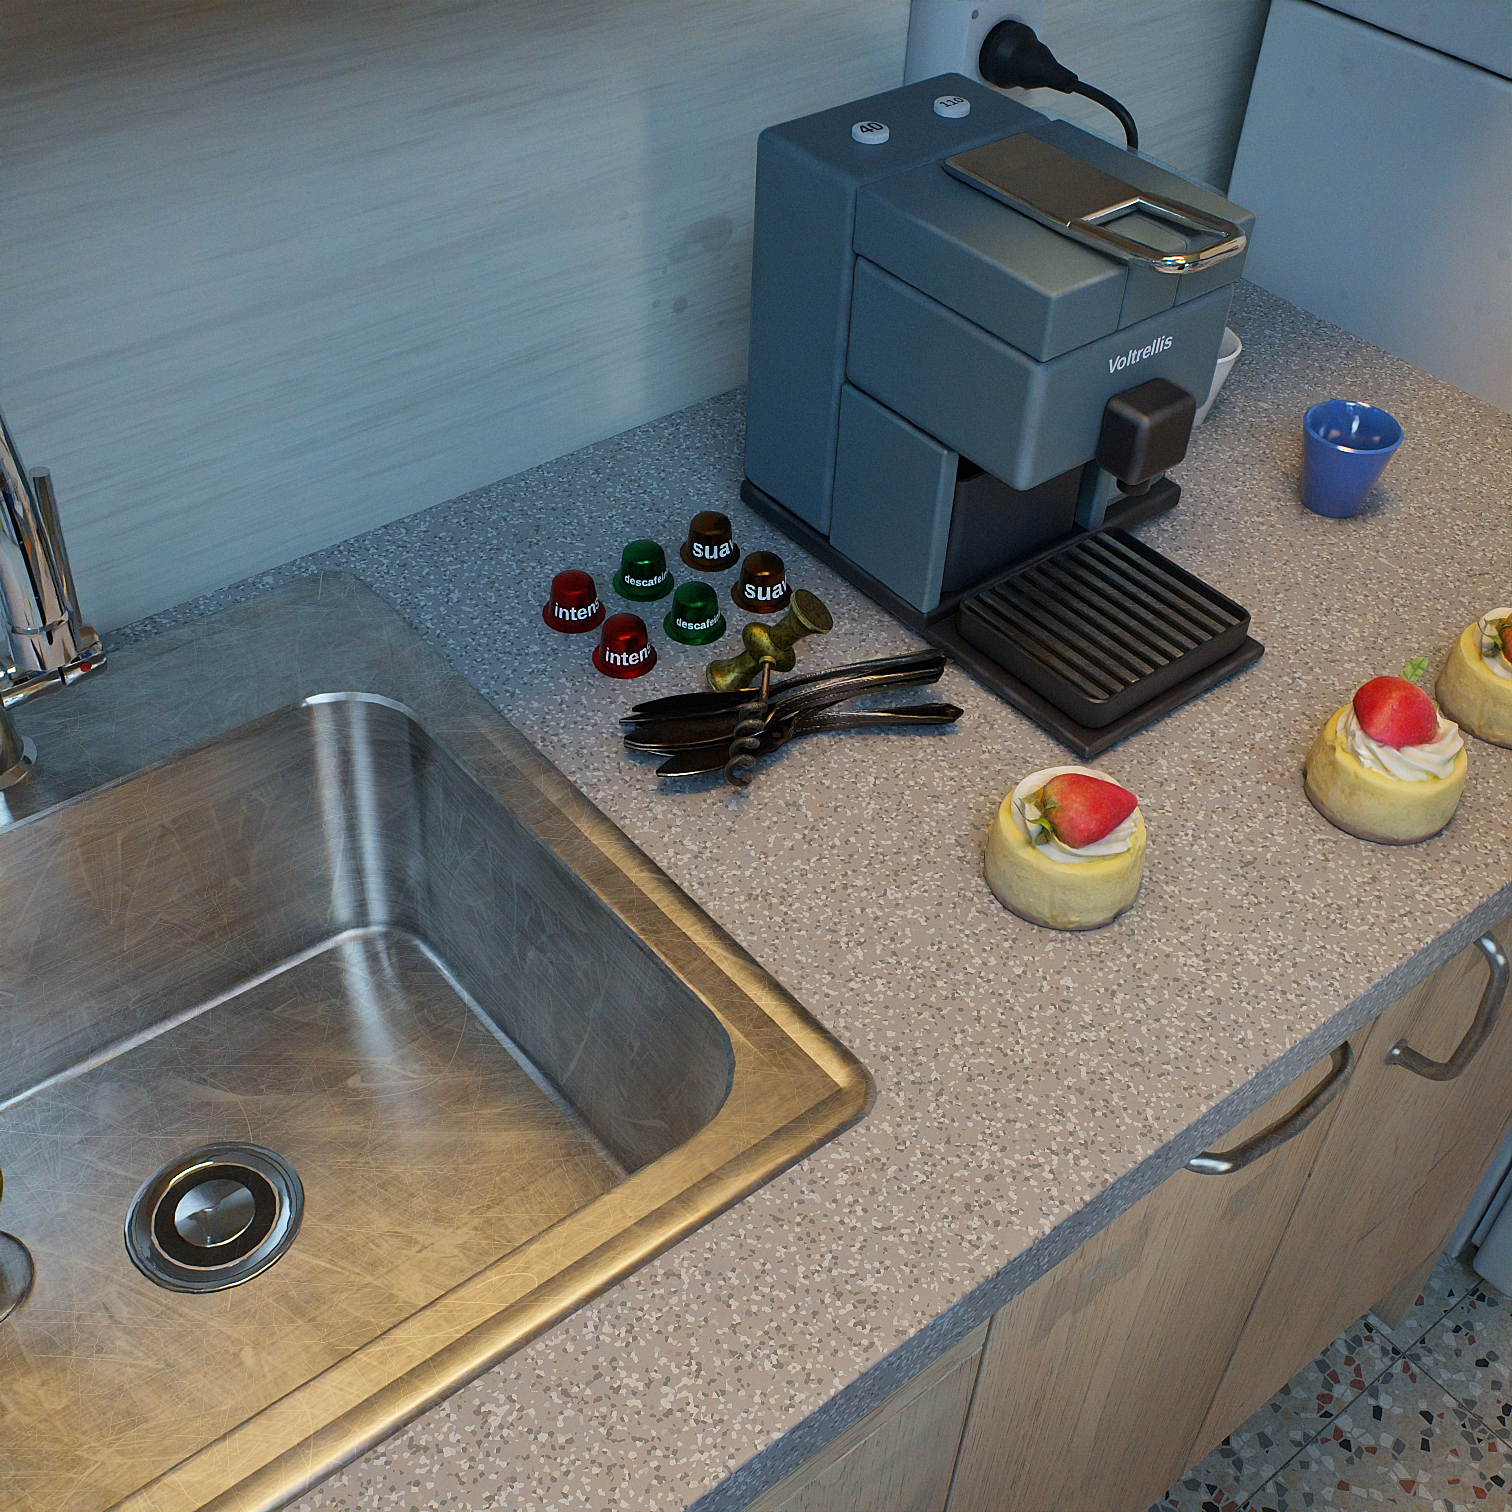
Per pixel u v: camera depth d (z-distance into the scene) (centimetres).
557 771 94.3
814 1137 78.1
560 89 103.2
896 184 92.2
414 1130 98.2
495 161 103.1
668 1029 86.8
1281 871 91.7
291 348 101.3
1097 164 94.9
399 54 95.5
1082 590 102.7
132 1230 92.8
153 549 102.9
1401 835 92.8
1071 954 86.9
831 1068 80.9
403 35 95.0
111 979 98.8
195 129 90.6
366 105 95.9
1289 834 93.7
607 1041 92.8
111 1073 100.2
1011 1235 75.3
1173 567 104.9
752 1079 80.4
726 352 123.9
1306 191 138.4
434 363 108.3
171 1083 99.8
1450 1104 132.2
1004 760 96.9
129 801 93.6
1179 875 91.2
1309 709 101.1
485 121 101.2
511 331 110.7
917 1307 72.7
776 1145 77.7
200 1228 92.9
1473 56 123.6
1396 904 90.3
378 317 103.9
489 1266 73.2
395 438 109.6
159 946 99.8
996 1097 80.5
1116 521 110.6
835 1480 88.8
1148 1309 109.3
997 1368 95.9
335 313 101.9
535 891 93.1
